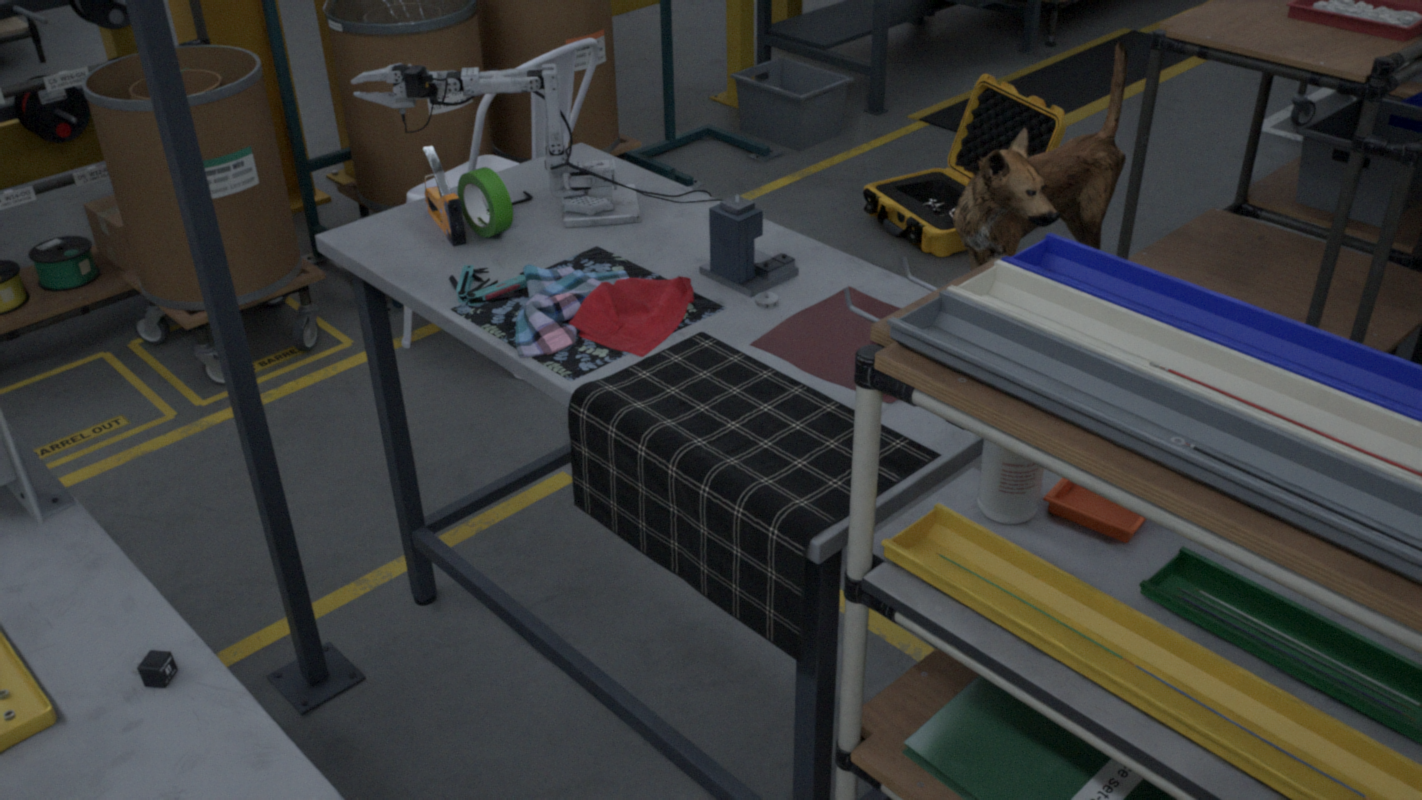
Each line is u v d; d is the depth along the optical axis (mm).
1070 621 1372
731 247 2041
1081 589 1367
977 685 1640
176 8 4088
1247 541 1049
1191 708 1266
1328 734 1207
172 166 1957
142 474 3148
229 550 2897
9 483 1648
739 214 2018
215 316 2083
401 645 2631
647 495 1766
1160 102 5105
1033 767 1535
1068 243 1402
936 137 4849
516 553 2867
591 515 1901
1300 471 1087
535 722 2449
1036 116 4067
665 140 4786
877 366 1292
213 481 3118
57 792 1252
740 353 1911
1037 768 1533
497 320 2010
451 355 3590
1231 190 4396
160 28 1845
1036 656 1335
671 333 1963
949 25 5990
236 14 4153
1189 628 1365
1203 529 1087
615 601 2728
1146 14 6067
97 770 1273
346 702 2502
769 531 1589
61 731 1317
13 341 3707
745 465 1671
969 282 1341
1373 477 1045
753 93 4803
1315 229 3285
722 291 2076
